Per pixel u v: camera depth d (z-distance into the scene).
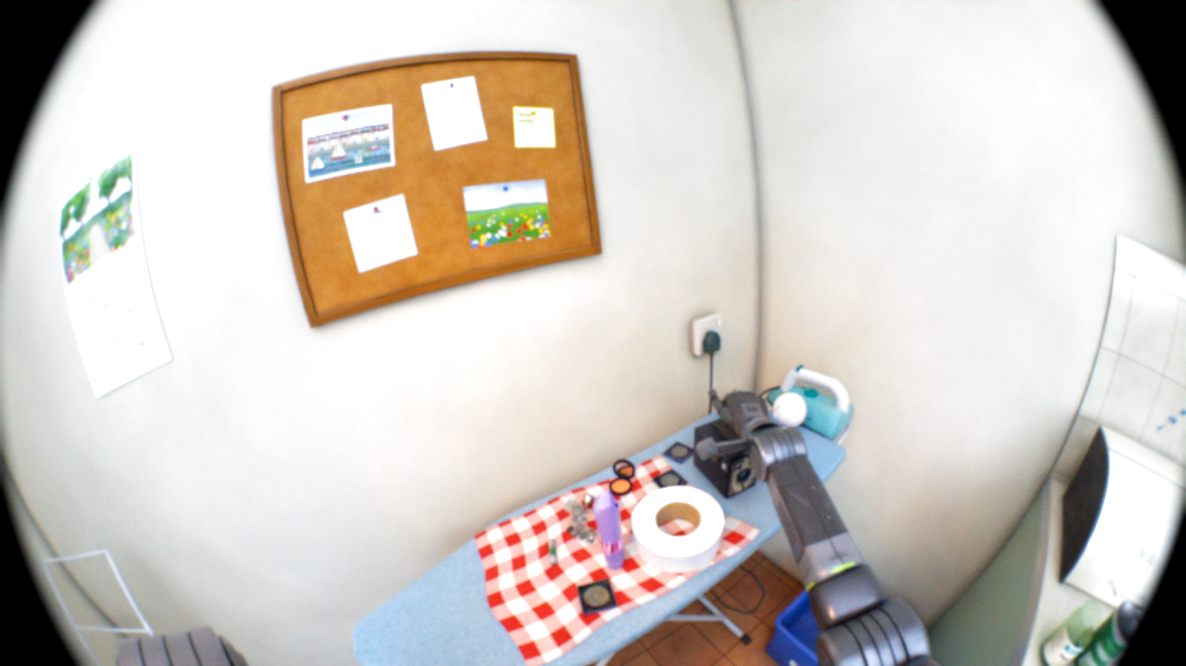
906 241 0.579
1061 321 0.279
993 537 0.428
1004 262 0.382
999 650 0.158
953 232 0.472
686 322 0.876
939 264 0.523
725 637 0.963
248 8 0.210
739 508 0.599
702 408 1.006
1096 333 0.199
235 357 0.394
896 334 0.661
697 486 0.675
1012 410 0.407
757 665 0.825
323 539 0.535
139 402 0.275
